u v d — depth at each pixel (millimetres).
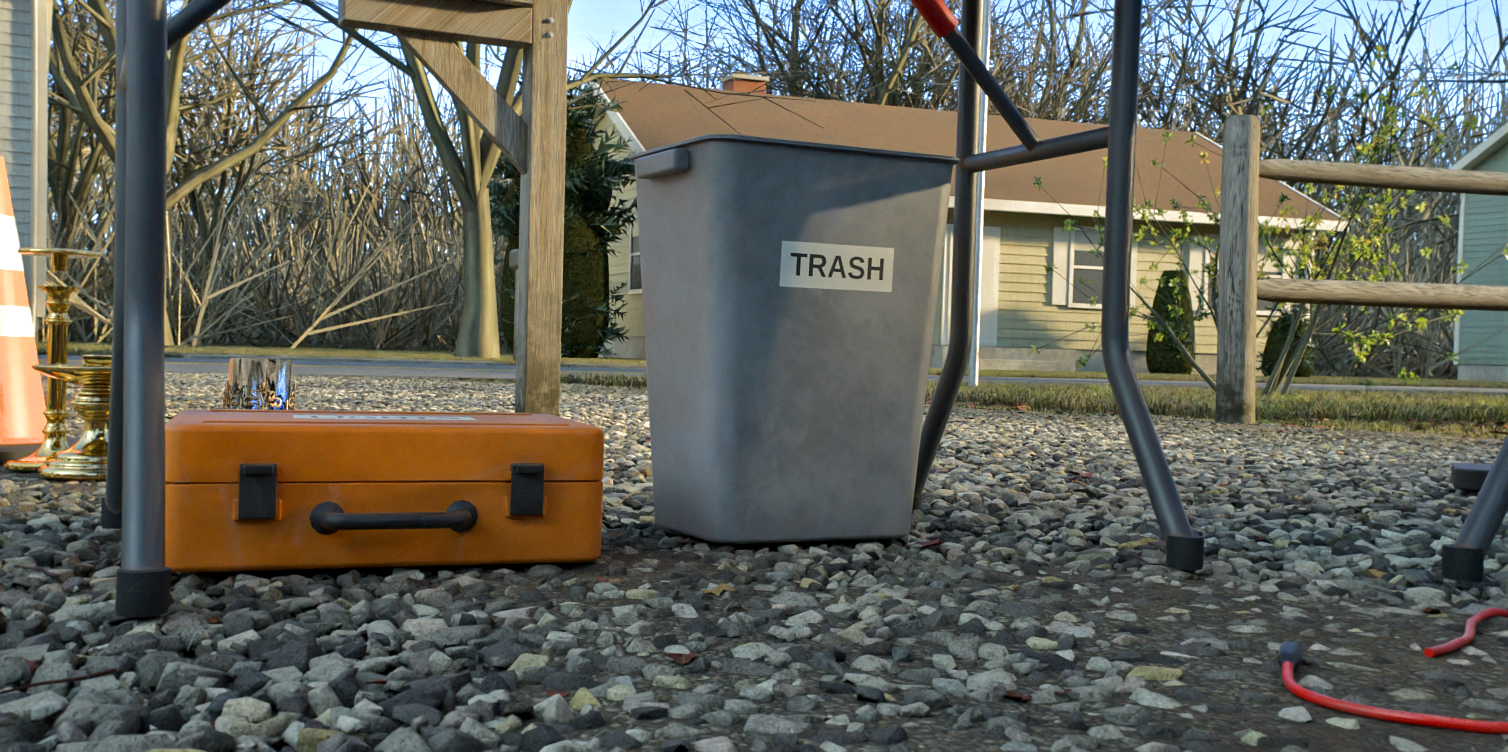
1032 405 6705
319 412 1482
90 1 34425
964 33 1778
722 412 1470
